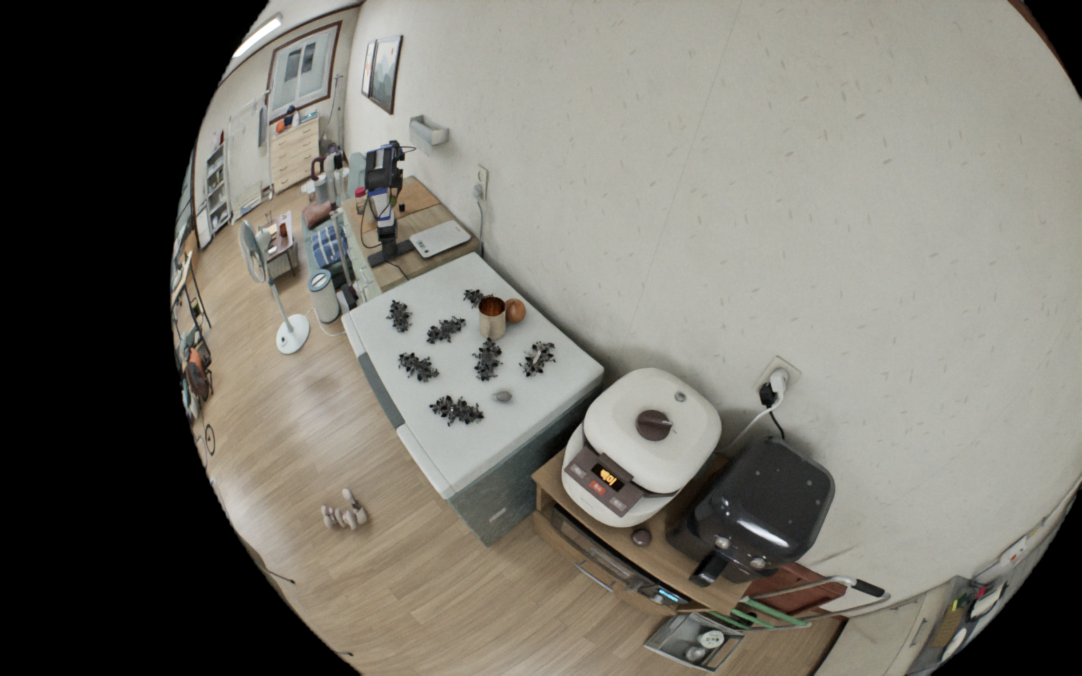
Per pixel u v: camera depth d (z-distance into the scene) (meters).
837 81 0.470
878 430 0.660
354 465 1.124
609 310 1.028
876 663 0.404
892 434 0.638
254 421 0.826
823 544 0.890
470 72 1.008
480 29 0.898
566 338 1.047
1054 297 0.284
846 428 0.713
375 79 1.682
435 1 0.991
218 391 0.633
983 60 0.246
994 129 0.302
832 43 0.439
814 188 0.583
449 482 0.624
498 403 0.821
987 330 0.433
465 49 0.981
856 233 0.565
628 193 0.832
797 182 0.598
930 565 0.613
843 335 0.651
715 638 0.912
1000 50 0.195
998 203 0.352
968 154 0.365
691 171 0.717
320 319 1.598
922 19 0.296
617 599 1.108
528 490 1.089
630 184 0.819
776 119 0.570
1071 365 0.237
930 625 0.369
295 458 0.914
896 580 0.728
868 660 0.475
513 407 0.827
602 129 0.800
